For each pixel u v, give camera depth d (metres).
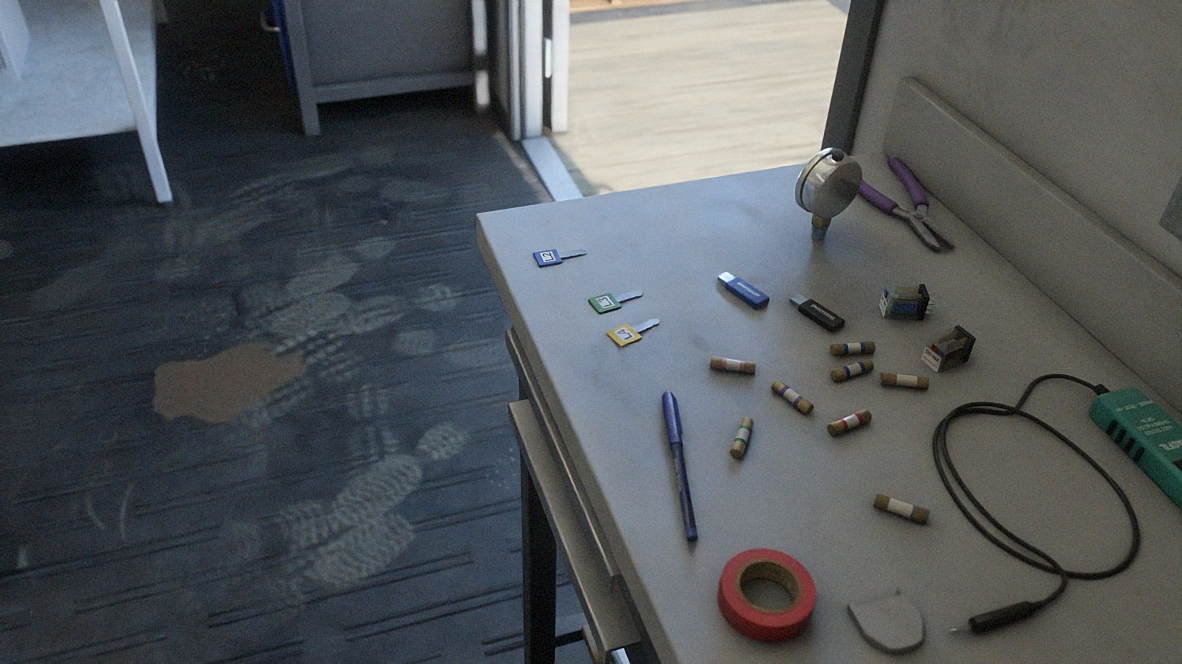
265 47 3.402
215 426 1.984
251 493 1.851
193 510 1.816
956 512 0.715
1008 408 0.793
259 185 2.701
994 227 0.974
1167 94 0.779
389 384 2.094
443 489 1.871
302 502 1.837
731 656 0.619
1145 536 0.703
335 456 1.930
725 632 0.632
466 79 2.977
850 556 0.682
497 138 2.944
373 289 2.351
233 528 1.786
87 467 1.890
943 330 0.879
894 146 1.108
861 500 0.722
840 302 0.907
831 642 0.629
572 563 0.902
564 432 0.801
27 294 2.300
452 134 2.956
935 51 1.038
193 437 1.959
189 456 1.919
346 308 2.292
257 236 2.510
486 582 1.710
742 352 0.848
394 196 2.676
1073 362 0.850
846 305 0.904
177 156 2.811
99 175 2.719
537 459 1.001
